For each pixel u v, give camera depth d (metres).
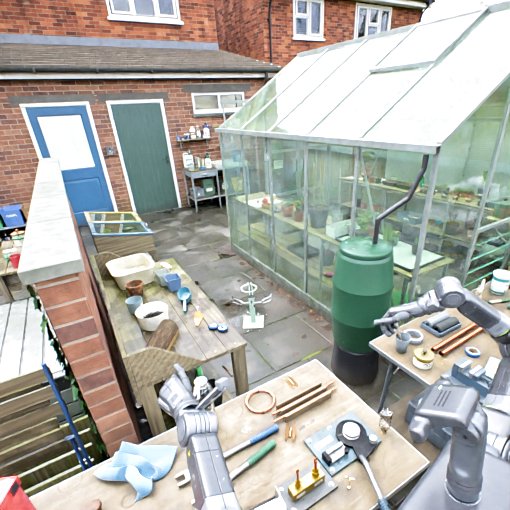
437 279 3.917
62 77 5.352
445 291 0.922
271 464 1.089
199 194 6.896
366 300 2.127
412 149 1.935
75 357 1.168
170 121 6.552
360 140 2.246
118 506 0.994
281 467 1.079
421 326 1.796
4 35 7.155
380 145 2.118
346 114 6.082
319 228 3.282
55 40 7.603
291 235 5.447
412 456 1.092
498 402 0.906
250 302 3.174
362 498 0.984
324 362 2.758
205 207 7.139
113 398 1.315
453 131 1.850
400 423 1.857
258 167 7.933
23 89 5.269
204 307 1.966
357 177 2.436
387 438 1.154
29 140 5.545
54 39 7.588
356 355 2.398
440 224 4.548
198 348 1.632
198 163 6.850
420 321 1.850
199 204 7.479
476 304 0.931
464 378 1.409
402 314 1.002
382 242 2.174
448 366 1.532
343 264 2.128
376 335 2.294
